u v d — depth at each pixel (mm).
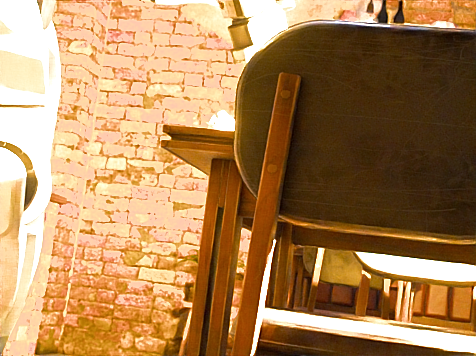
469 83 1249
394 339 1275
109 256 6267
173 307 6140
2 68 1763
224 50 6323
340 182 1283
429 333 1394
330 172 1287
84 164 6343
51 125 1855
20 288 1818
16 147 1742
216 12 6353
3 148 1743
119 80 6437
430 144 1261
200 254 1689
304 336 1288
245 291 1270
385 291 4119
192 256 5677
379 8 6133
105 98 6438
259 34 1740
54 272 6060
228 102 6265
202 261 1687
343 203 1282
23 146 1757
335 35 1272
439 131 1259
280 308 1565
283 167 1278
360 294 2709
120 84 6420
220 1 1739
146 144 6335
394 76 1259
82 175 6327
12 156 1716
